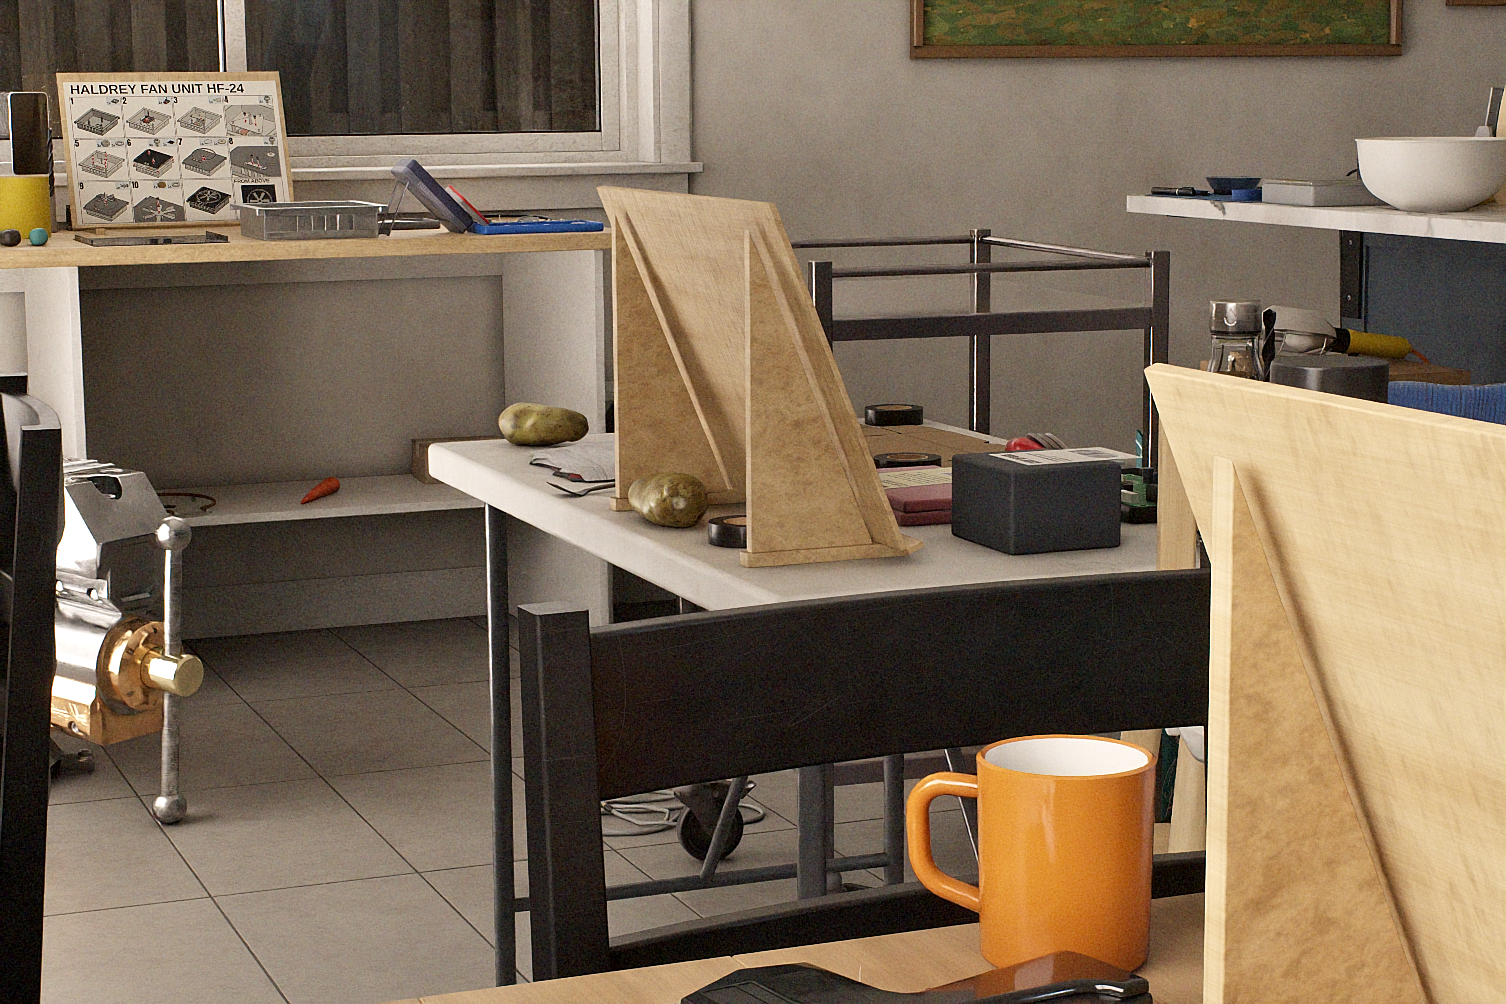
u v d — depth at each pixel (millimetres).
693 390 2681
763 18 6066
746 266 2320
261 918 3845
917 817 1282
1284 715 869
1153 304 3567
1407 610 812
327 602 5872
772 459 2347
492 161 5986
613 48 6098
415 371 5884
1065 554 2404
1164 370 886
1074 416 6498
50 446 2043
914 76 6221
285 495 5619
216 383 5728
